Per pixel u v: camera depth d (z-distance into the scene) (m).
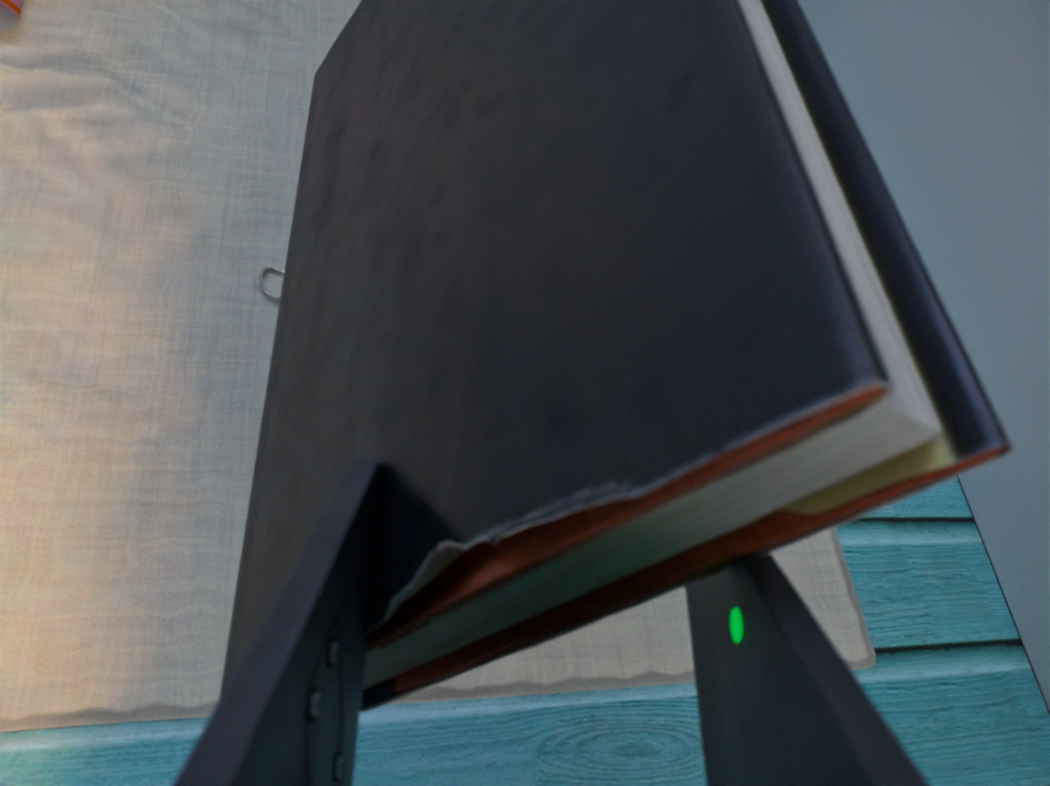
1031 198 0.430
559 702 0.347
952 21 0.488
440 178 0.153
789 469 0.086
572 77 0.126
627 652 0.365
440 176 0.153
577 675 0.353
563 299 0.106
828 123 0.110
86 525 0.330
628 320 0.094
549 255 0.113
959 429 0.082
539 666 0.351
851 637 0.399
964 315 0.471
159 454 0.352
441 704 0.333
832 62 0.600
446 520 0.108
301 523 0.154
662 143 0.101
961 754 0.385
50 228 0.392
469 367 0.118
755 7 0.126
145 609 0.320
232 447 0.363
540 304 0.110
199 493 0.348
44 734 0.292
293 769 0.078
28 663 0.301
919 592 0.425
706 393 0.080
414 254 0.150
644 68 0.110
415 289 0.144
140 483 0.344
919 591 0.425
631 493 0.083
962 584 0.435
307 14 0.517
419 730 0.326
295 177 0.448
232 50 0.484
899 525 0.443
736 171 0.089
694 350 0.084
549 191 0.119
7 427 0.341
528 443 0.100
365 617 0.117
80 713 0.297
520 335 0.111
